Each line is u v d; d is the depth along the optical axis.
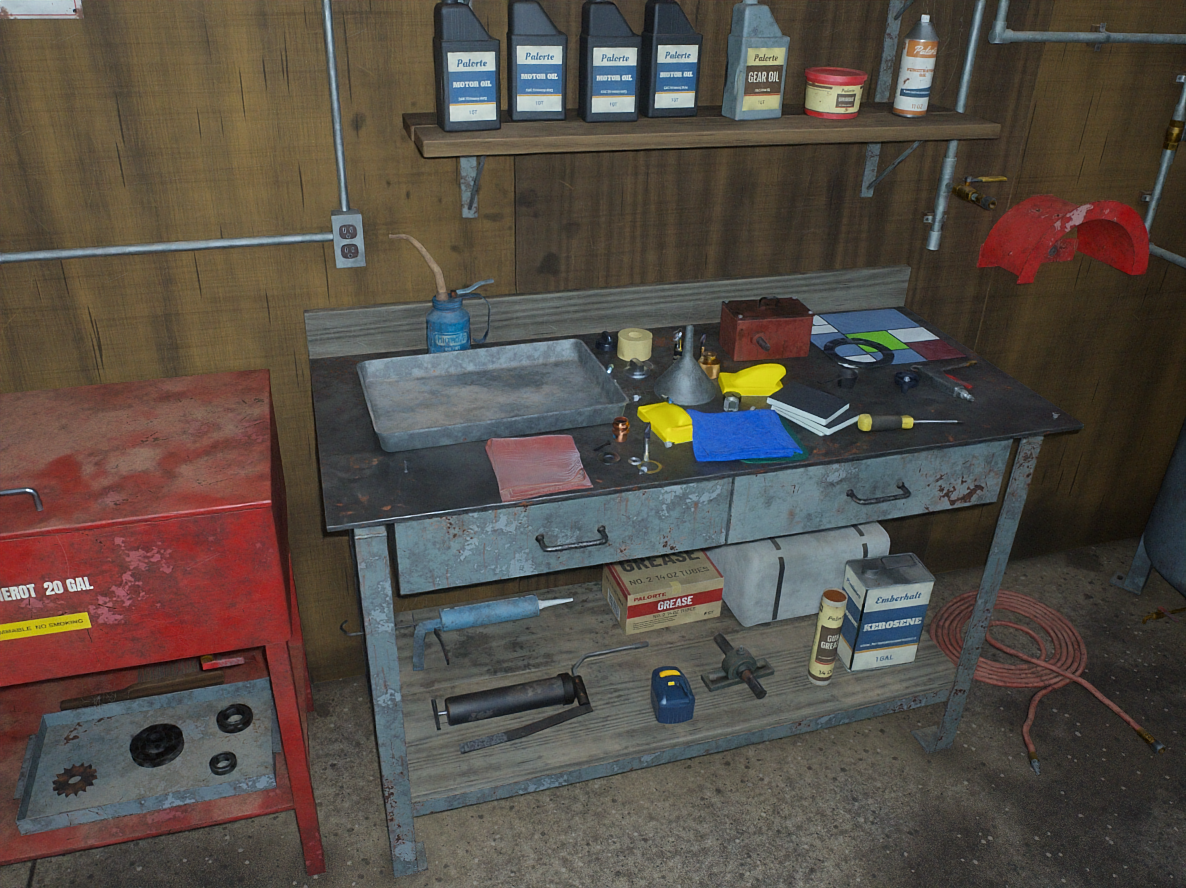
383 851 2.003
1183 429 2.561
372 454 1.651
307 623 2.318
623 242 2.085
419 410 1.795
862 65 2.049
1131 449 2.882
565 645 2.256
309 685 2.302
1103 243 2.343
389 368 1.893
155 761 1.908
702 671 2.192
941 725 2.246
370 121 1.817
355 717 2.331
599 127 1.752
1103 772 2.242
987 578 2.039
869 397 1.904
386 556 1.574
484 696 2.019
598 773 1.984
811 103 1.903
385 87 1.796
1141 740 2.333
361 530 1.537
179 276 1.850
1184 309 2.670
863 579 2.114
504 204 1.969
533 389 1.886
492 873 1.966
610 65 1.736
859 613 2.127
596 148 1.702
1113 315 2.602
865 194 2.193
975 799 2.166
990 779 2.217
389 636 1.653
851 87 1.864
